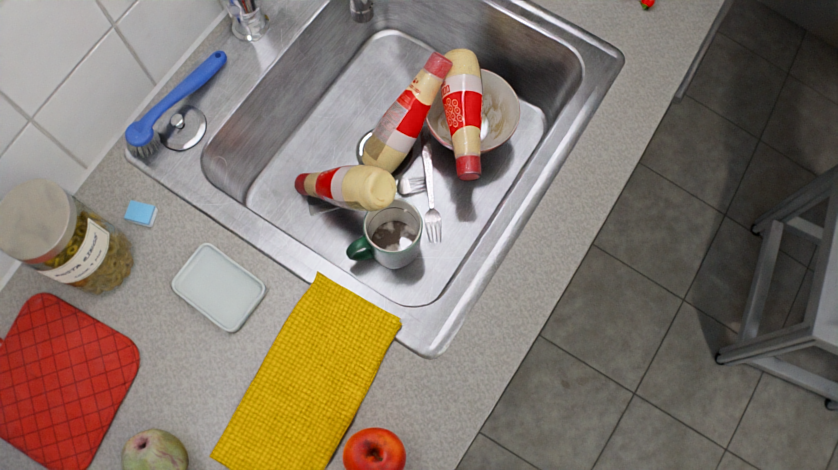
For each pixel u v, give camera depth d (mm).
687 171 1801
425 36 1048
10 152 662
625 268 1711
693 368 1630
